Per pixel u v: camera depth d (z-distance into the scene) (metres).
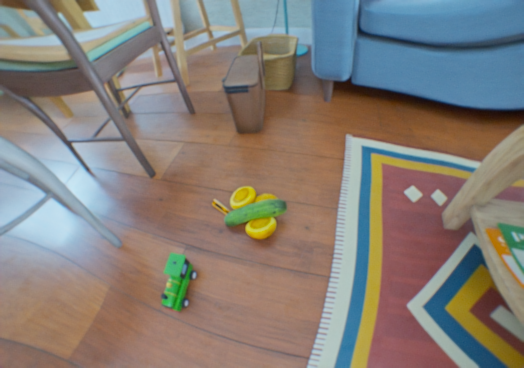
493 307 0.405
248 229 0.575
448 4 0.520
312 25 0.691
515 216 0.411
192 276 0.529
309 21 1.341
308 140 0.813
